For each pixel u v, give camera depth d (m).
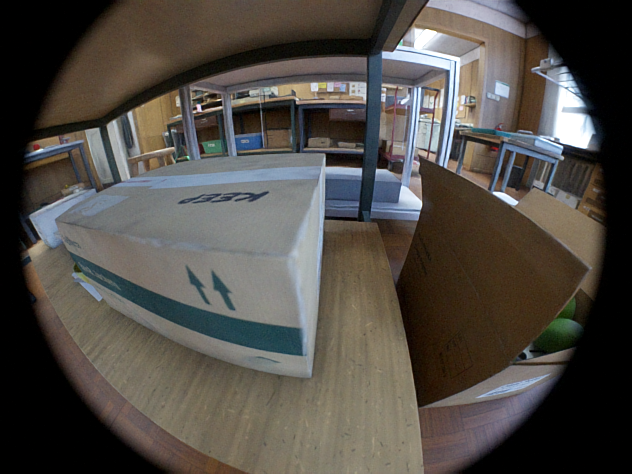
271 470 0.074
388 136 2.428
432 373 0.230
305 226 0.091
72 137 1.076
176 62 0.357
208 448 0.082
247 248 0.073
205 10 0.186
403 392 0.135
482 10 1.089
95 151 1.379
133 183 0.222
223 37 0.299
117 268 0.108
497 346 0.122
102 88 0.303
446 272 0.285
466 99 2.835
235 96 2.117
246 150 2.302
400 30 0.278
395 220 0.924
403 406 0.122
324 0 0.204
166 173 0.262
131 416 0.155
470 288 0.205
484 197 0.166
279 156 0.309
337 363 0.177
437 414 0.198
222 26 0.253
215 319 0.105
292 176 0.179
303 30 0.317
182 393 0.125
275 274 0.076
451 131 0.517
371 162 0.507
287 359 0.127
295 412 0.127
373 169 0.516
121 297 0.149
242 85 0.823
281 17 0.256
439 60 0.408
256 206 0.112
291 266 0.073
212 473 0.117
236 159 0.315
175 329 0.145
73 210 0.130
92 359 0.115
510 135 0.490
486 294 0.163
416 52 0.412
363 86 2.137
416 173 1.927
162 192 0.171
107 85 0.303
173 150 0.822
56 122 0.314
